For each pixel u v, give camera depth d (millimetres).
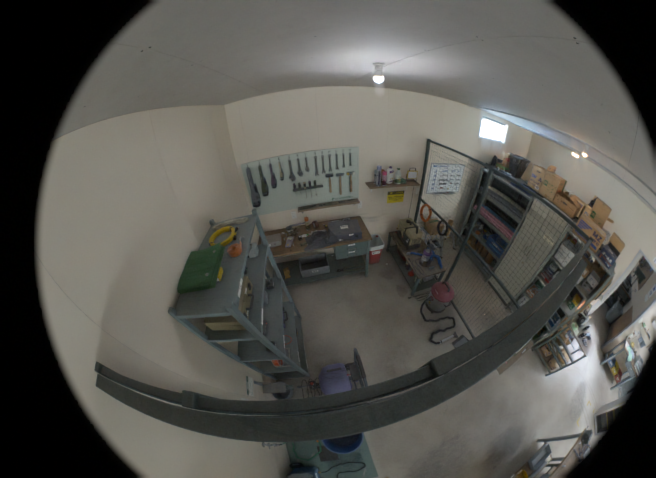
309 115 1829
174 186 803
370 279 3062
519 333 292
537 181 1856
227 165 1674
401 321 2457
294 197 2467
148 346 408
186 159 912
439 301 2262
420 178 2772
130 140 362
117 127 249
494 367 250
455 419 1303
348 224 2590
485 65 409
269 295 1698
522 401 1173
